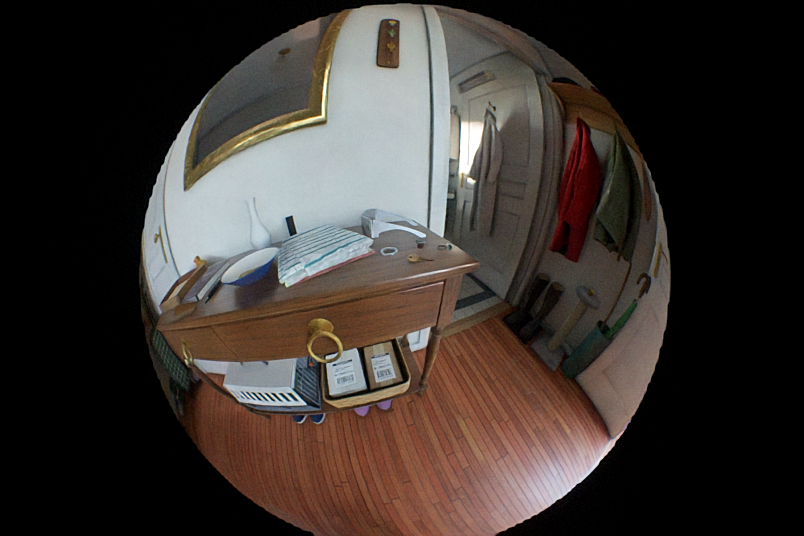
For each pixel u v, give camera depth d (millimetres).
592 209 442
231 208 247
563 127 359
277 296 158
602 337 354
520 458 284
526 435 383
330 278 193
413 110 294
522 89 380
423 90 257
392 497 226
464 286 1491
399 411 613
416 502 200
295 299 157
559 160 514
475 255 1566
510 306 1219
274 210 319
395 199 433
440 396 674
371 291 189
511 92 477
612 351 274
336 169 332
